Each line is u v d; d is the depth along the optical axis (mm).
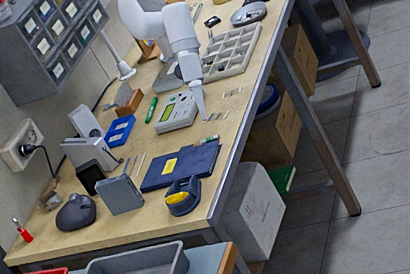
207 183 2100
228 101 2406
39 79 2382
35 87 2404
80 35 2659
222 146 2214
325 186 2992
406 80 3624
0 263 2265
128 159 2395
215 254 1914
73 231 2210
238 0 3009
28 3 2380
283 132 3100
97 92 2864
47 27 2536
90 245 2132
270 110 3147
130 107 2626
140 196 2155
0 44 2339
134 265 1982
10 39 2320
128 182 2143
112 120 2666
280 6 2792
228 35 2759
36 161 2492
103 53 2953
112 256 1988
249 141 3112
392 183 3093
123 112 2645
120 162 2392
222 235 2064
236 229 2659
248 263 2737
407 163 3148
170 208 2031
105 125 2660
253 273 2683
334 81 3906
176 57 2252
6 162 2361
